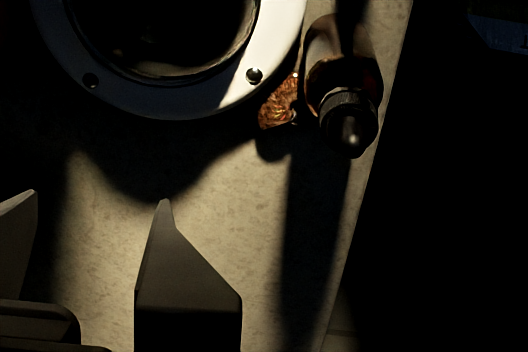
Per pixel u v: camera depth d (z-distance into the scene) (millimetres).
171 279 117
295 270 420
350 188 376
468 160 754
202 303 107
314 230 398
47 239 418
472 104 707
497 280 875
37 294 454
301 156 364
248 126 354
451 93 723
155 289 112
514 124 520
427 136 1172
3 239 151
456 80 708
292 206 387
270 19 296
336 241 402
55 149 372
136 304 104
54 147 371
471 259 853
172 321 104
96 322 469
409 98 1177
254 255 414
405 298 907
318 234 400
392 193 1231
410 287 892
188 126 356
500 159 750
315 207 386
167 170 376
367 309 935
